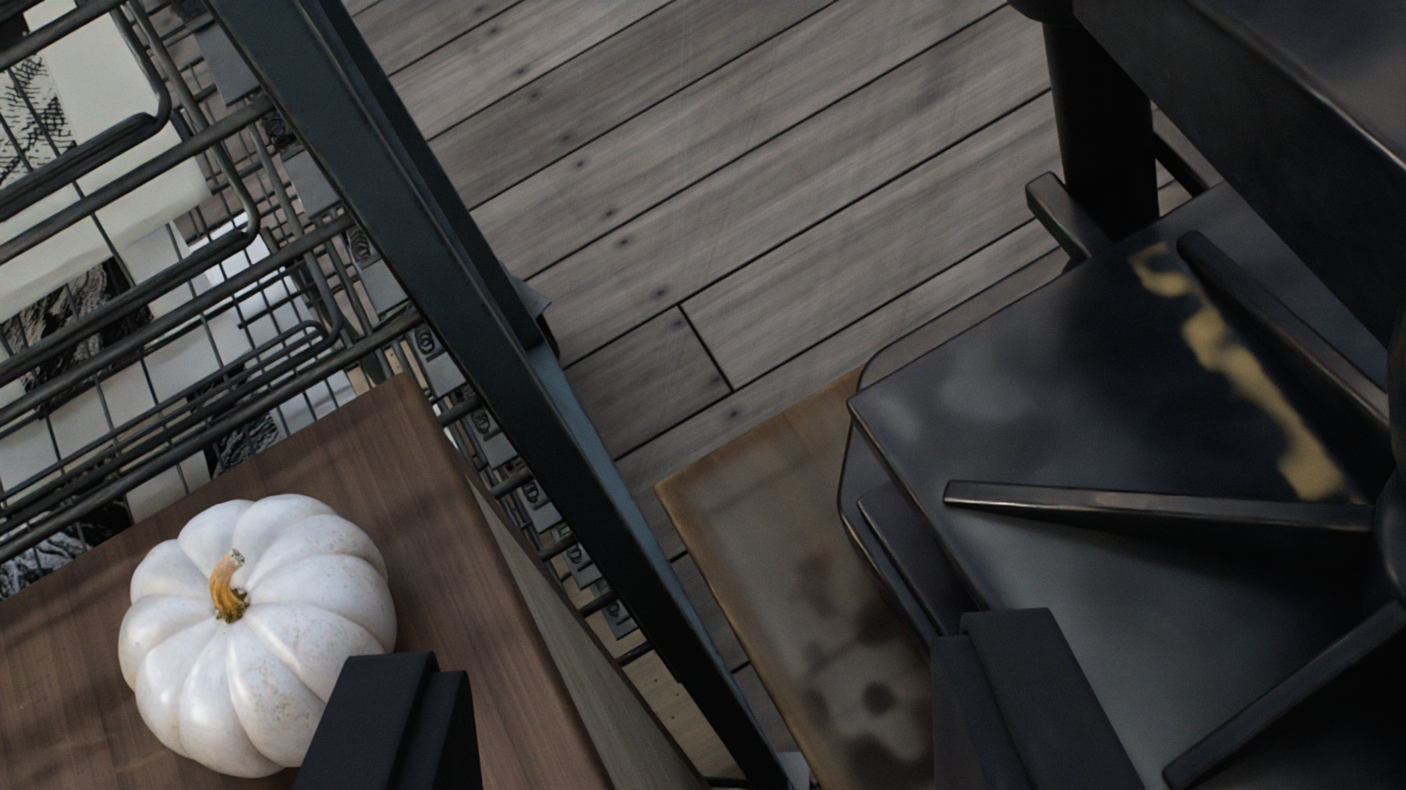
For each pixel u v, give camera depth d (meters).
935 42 1.984
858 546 0.848
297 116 0.726
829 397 0.972
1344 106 0.511
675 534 1.732
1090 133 0.748
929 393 0.749
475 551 0.691
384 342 0.883
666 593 1.124
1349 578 0.654
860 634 0.889
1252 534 0.652
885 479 0.861
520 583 0.735
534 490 1.072
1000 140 1.883
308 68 0.712
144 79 1.044
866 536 0.847
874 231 1.865
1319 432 0.689
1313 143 0.534
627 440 1.809
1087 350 0.738
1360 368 0.698
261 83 0.726
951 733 0.099
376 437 0.736
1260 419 0.699
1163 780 0.633
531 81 2.140
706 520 0.952
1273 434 0.694
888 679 0.872
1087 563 0.687
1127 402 0.720
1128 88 0.727
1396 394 0.521
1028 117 1.889
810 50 2.032
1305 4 0.540
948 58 1.966
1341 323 0.711
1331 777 0.617
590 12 2.174
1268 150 0.567
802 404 0.974
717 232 1.925
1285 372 0.707
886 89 1.967
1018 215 1.823
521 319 1.696
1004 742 0.090
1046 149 1.859
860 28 2.029
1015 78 1.922
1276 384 0.705
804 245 1.882
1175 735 0.641
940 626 0.798
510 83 2.146
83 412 1.140
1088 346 0.739
